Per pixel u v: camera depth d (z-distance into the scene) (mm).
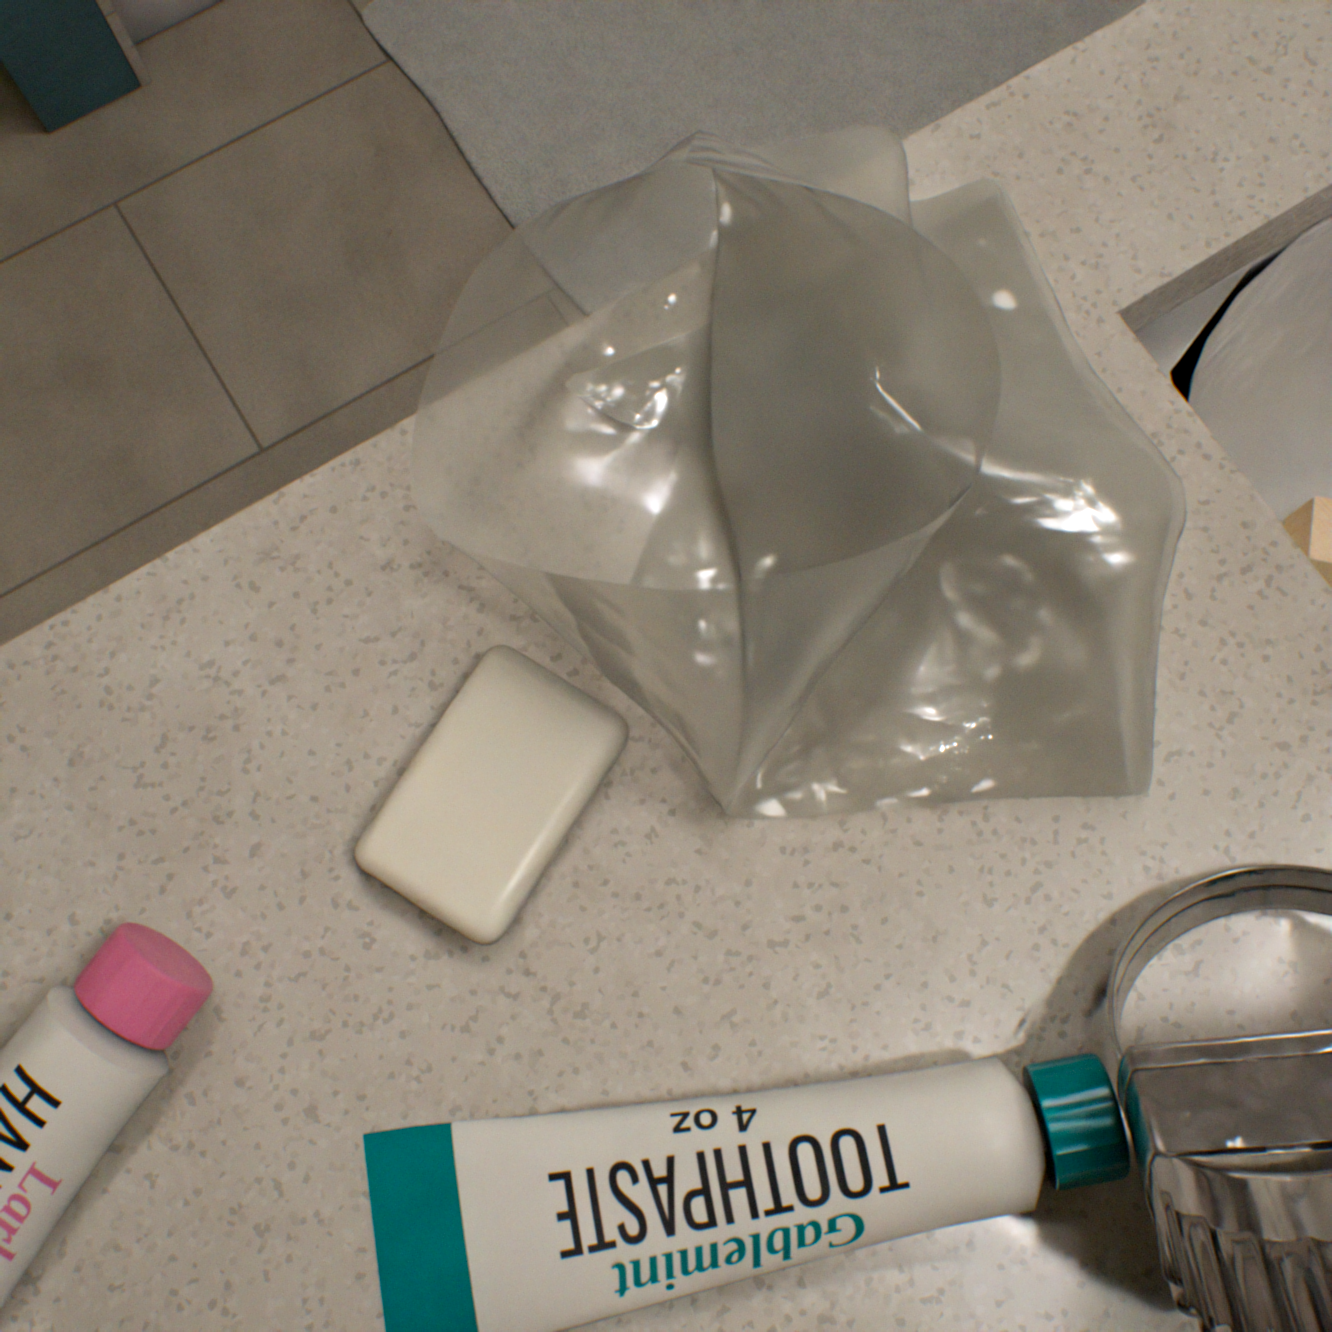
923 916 344
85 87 1356
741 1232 306
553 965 341
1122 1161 302
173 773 352
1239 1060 287
